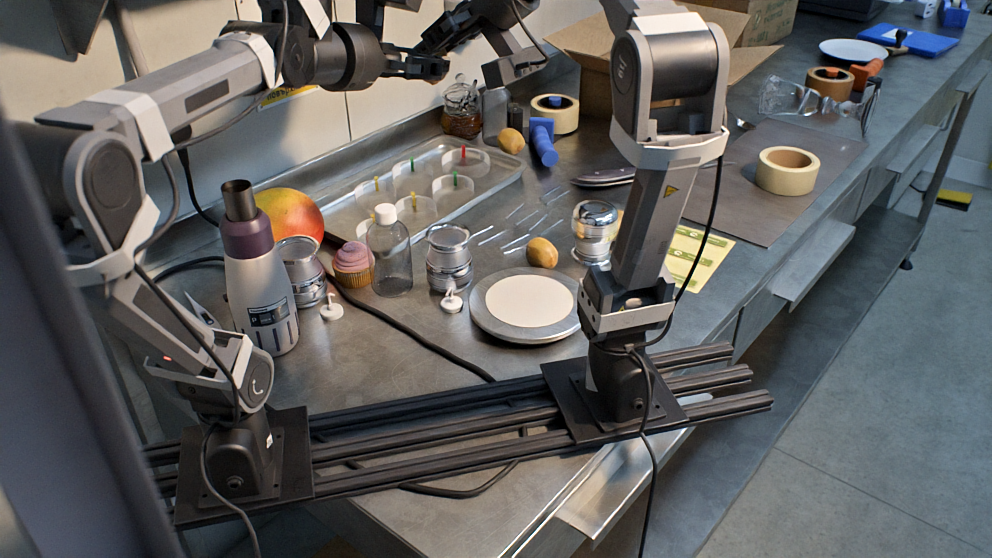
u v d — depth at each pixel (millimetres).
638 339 843
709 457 1769
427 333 1041
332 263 1123
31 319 238
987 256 2811
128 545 302
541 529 818
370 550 912
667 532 1601
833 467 1992
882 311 2538
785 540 1810
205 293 1115
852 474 1973
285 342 992
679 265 1177
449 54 1532
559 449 861
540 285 1094
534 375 943
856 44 2000
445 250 1071
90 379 241
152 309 598
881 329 2460
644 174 676
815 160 1359
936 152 3316
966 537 1818
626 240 738
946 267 2751
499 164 1445
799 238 1247
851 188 1423
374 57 851
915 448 2046
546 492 822
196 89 609
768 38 1998
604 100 1606
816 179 1404
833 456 2023
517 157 1425
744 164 1453
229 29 717
